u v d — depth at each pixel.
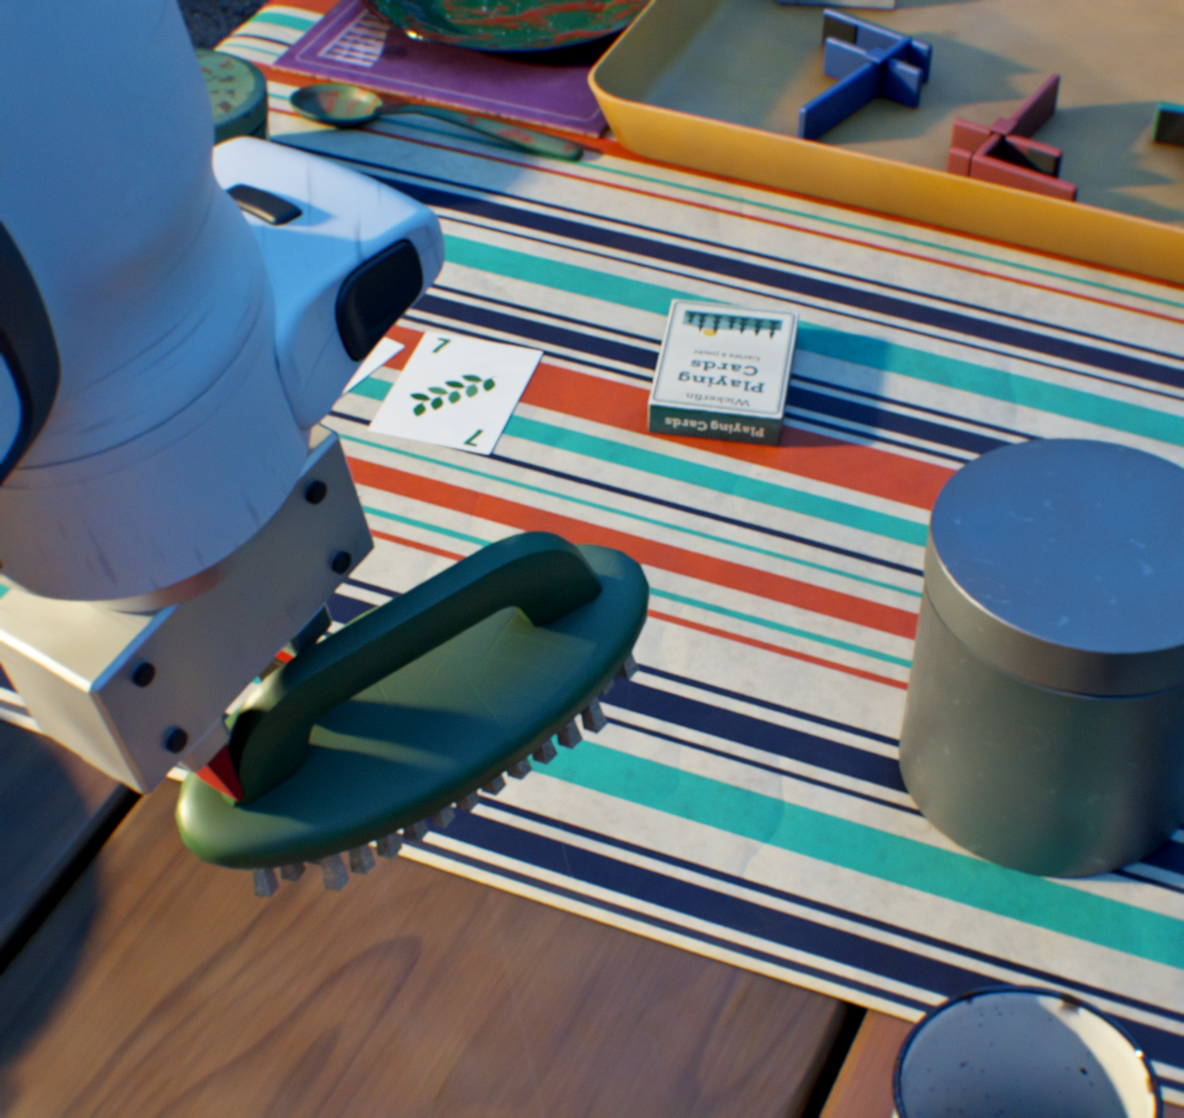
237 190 0.517
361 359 0.514
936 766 0.882
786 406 1.112
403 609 0.583
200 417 0.459
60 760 0.924
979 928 0.863
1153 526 0.851
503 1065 0.813
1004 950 0.855
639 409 1.108
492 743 0.611
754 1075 0.812
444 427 1.094
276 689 0.574
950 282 1.197
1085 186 1.267
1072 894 0.876
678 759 0.929
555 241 1.220
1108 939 0.859
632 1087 0.807
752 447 1.087
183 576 0.485
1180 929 0.863
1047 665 0.809
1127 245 1.185
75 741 0.542
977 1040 0.758
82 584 0.480
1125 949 0.856
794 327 1.130
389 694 0.616
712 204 1.251
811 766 0.927
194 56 0.433
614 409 1.108
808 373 1.133
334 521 0.558
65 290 0.416
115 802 0.910
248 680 0.554
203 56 1.243
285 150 0.539
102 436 0.448
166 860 0.884
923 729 0.884
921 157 1.287
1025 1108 0.783
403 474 1.067
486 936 0.859
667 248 1.217
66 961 0.845
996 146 1.254
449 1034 0.823
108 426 0.447
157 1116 0.793
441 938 0.858
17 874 0.877
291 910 0.866
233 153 0.537
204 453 0.465
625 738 0.938
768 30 1.400
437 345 1.145
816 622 0.994
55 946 0.850
